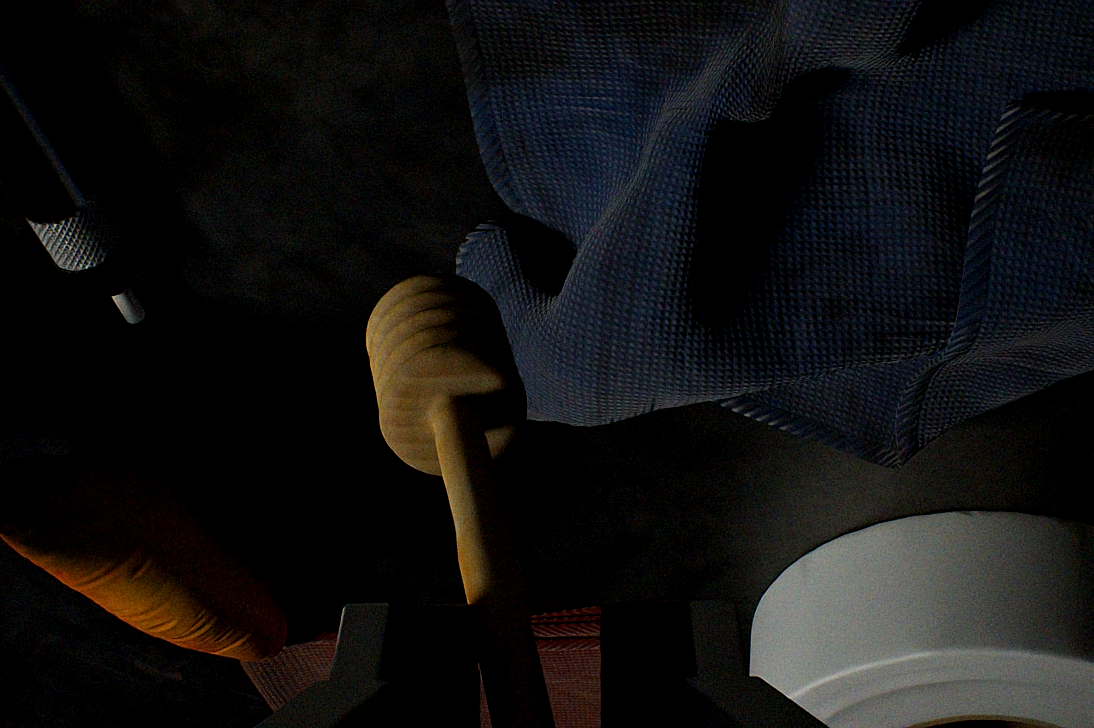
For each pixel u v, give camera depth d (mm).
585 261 473
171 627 625
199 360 587
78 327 581
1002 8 452
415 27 478
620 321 469
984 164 476
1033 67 464
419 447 259
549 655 680
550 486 618
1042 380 510
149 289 565
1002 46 461
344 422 603
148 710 758
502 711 199
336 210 531
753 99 449
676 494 614
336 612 689
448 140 506
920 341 473
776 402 563
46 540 590
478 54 480
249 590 645
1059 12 452
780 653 618
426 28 478
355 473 623
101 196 522
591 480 613
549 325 480
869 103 473
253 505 643
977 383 512
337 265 548
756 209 475
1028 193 457
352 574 669
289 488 634
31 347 591
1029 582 584
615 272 466
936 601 584
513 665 204
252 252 548
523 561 652
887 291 470
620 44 471
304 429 608
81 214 516
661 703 194
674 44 469
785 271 477
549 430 596
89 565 599
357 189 524
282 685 707
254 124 509
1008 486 593
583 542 639
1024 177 458
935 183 472
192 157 521
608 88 483
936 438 579
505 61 480
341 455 617
